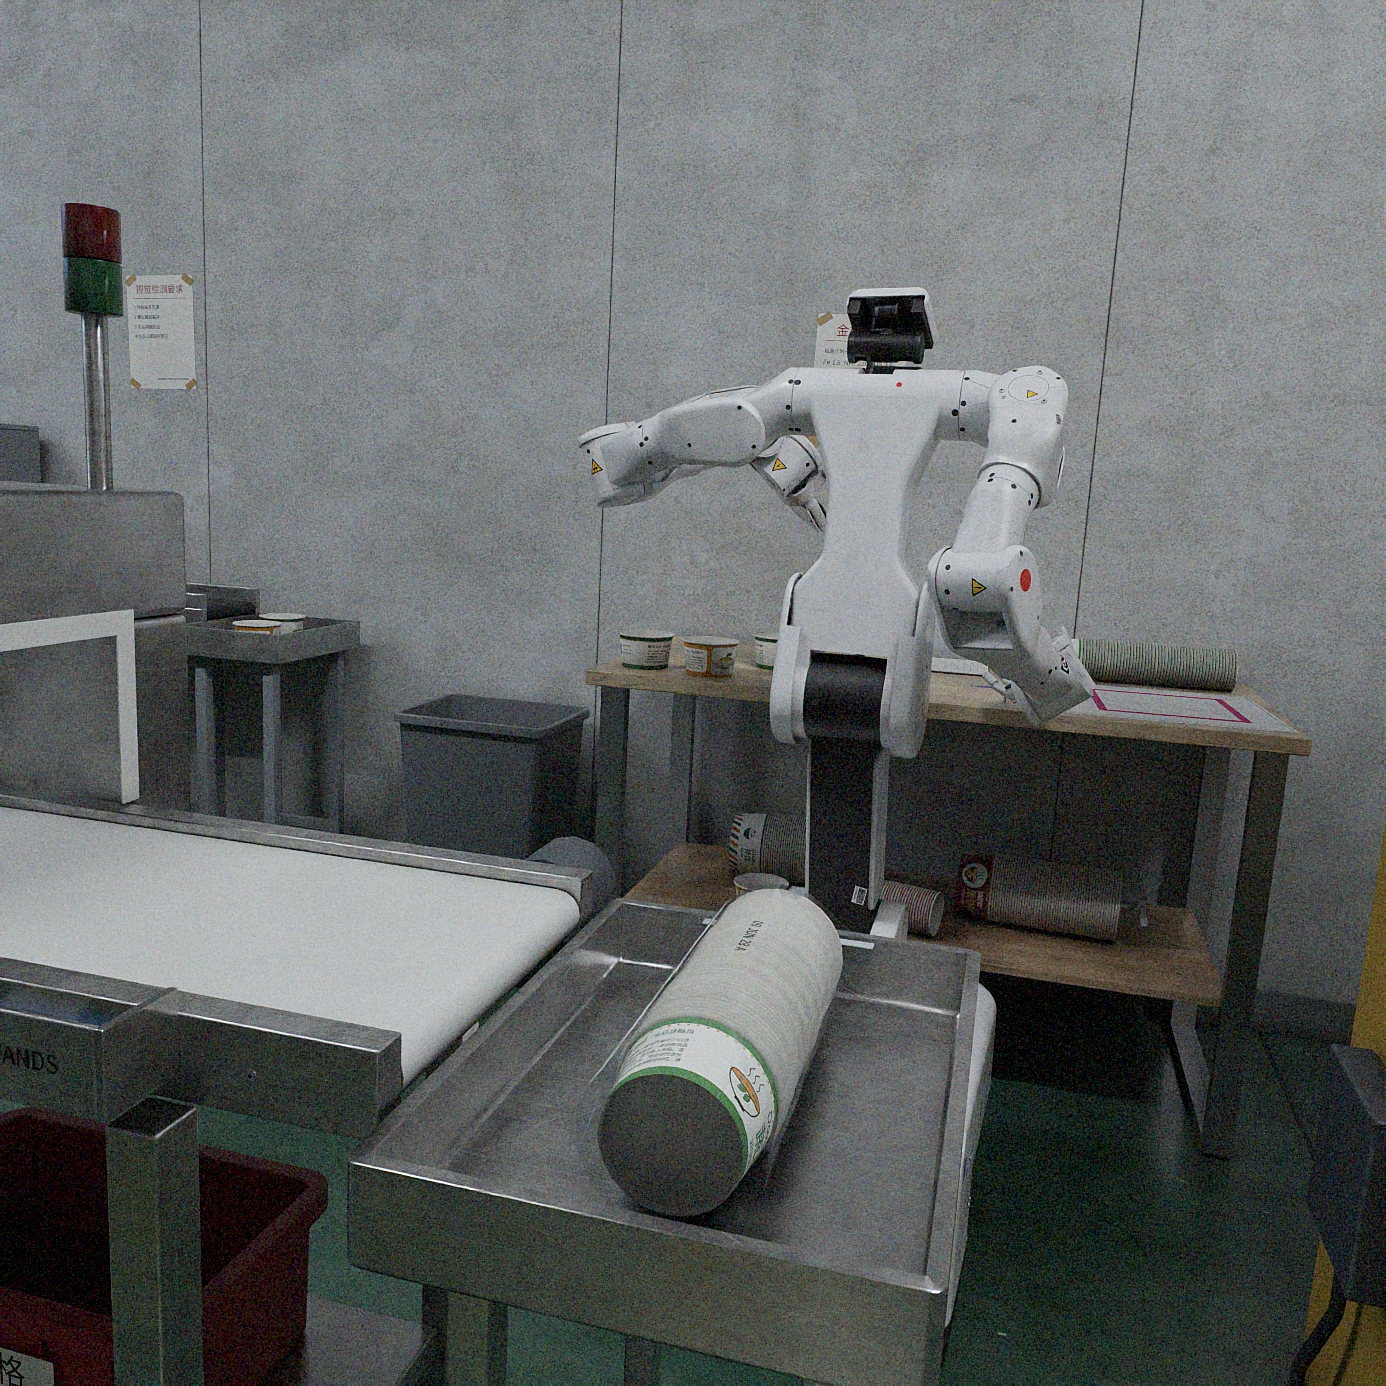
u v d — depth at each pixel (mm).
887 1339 605
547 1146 809
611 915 1092
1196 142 2461
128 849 1108
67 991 783
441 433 3022
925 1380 603
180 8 3037
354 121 2956
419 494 3065
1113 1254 1867
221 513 3234
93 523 1133
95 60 3126
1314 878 2619
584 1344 1613
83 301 1134
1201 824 2566
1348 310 2433
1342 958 2629
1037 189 2557
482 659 3088
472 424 2995
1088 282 2558
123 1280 755
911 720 1706
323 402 3099
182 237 3137
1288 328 2468
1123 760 2691
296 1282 1162
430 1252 674
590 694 3021
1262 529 2540
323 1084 738
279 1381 1128
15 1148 1266
